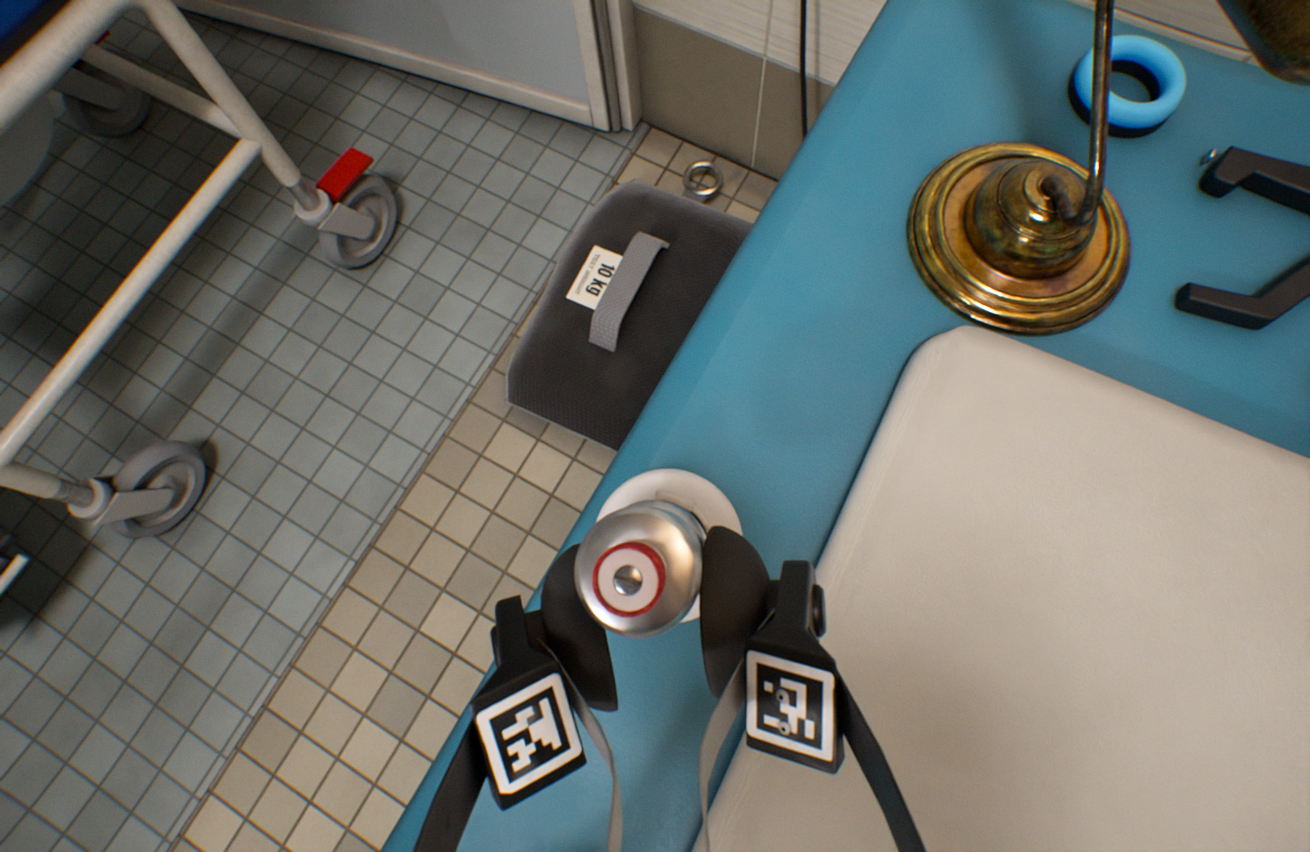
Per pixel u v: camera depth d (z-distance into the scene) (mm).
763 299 407
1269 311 374
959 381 363
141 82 830
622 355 891
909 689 321
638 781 336
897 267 408
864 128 436
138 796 859
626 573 137
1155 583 327
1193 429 349
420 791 347
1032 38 450
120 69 836
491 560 924
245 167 797
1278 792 301
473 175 1098
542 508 941
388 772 856
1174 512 337
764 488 374
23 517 974
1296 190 395
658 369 887
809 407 386
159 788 861
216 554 944
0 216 1126
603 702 178
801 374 392
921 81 444
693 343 404
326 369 1014
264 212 1099
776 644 153
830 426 382
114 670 906
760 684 157
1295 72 216
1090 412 354
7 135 702
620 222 949
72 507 815
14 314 1071
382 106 1146
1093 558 333
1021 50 448
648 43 966
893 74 447
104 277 1081
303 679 893
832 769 150
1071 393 358
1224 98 430
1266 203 407
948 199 408
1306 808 299
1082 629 324
